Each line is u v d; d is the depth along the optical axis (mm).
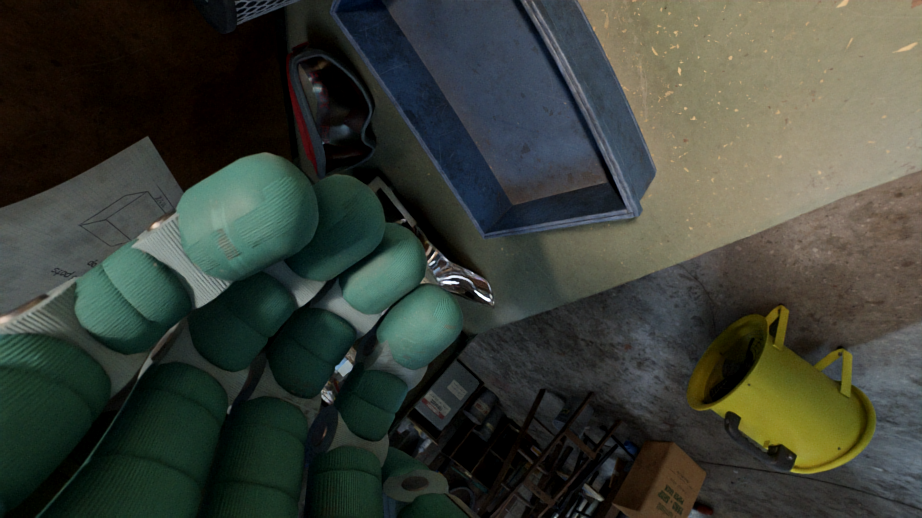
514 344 2587
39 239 270
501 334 2617
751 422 866
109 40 210
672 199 205
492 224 291
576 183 243
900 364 802
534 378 2794
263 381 67
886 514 1196
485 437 4022
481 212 285
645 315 1453
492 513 2046
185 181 392
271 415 63
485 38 207
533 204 273
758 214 171
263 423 61
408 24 236
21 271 278
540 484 2408
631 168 179
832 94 116
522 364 2754
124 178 306
